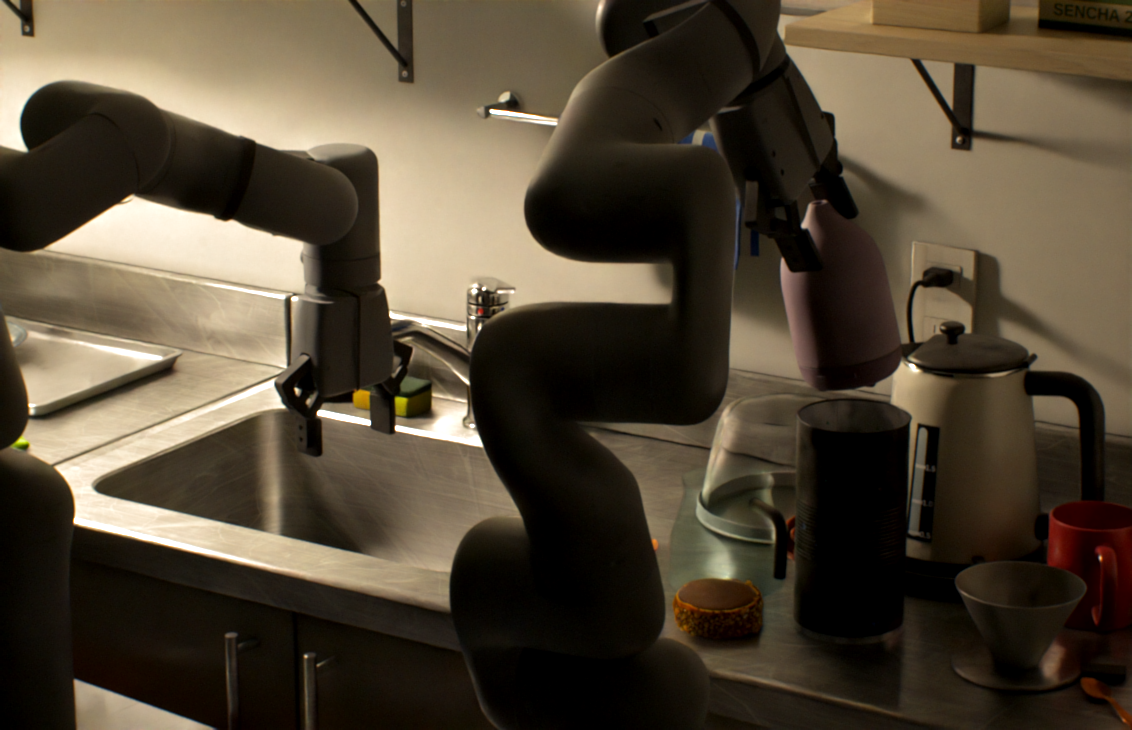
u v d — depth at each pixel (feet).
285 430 10.556
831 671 8.129
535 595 6.694
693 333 6.319
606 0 7.195
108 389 10.735
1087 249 9.142
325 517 10.568
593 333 6.388
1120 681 8.049
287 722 9.113
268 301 10.977
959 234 9.376
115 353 11.197
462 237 10.474
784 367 9.862
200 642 9.235
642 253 6.468
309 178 8.612
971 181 9.306
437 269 10.572
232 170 8.490
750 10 6.946
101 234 11.442
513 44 10.148
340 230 8.748
